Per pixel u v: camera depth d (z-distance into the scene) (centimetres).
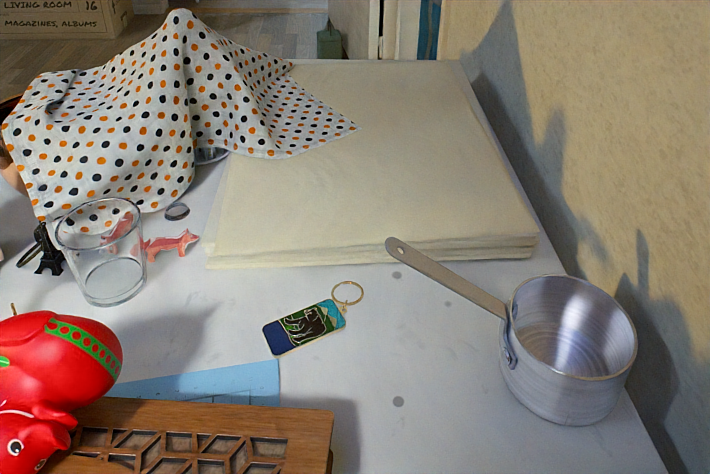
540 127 61.2
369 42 217.3
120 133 50.7
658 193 39.6
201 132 60.1
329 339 43.3
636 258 42.5
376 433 37.1
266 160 57.9
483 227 50.3
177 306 45.5
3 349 30.2
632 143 42.8
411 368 41.5
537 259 52.0
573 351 43.1
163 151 53.4
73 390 30.4
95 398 31.8
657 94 39.5
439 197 53.8
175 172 55.4
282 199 52.5
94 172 49.1
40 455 28.1
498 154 61.0
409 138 62.9
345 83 74.3
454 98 71.9
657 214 39.7
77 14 264.1
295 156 58.8
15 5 258.5
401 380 40.6
